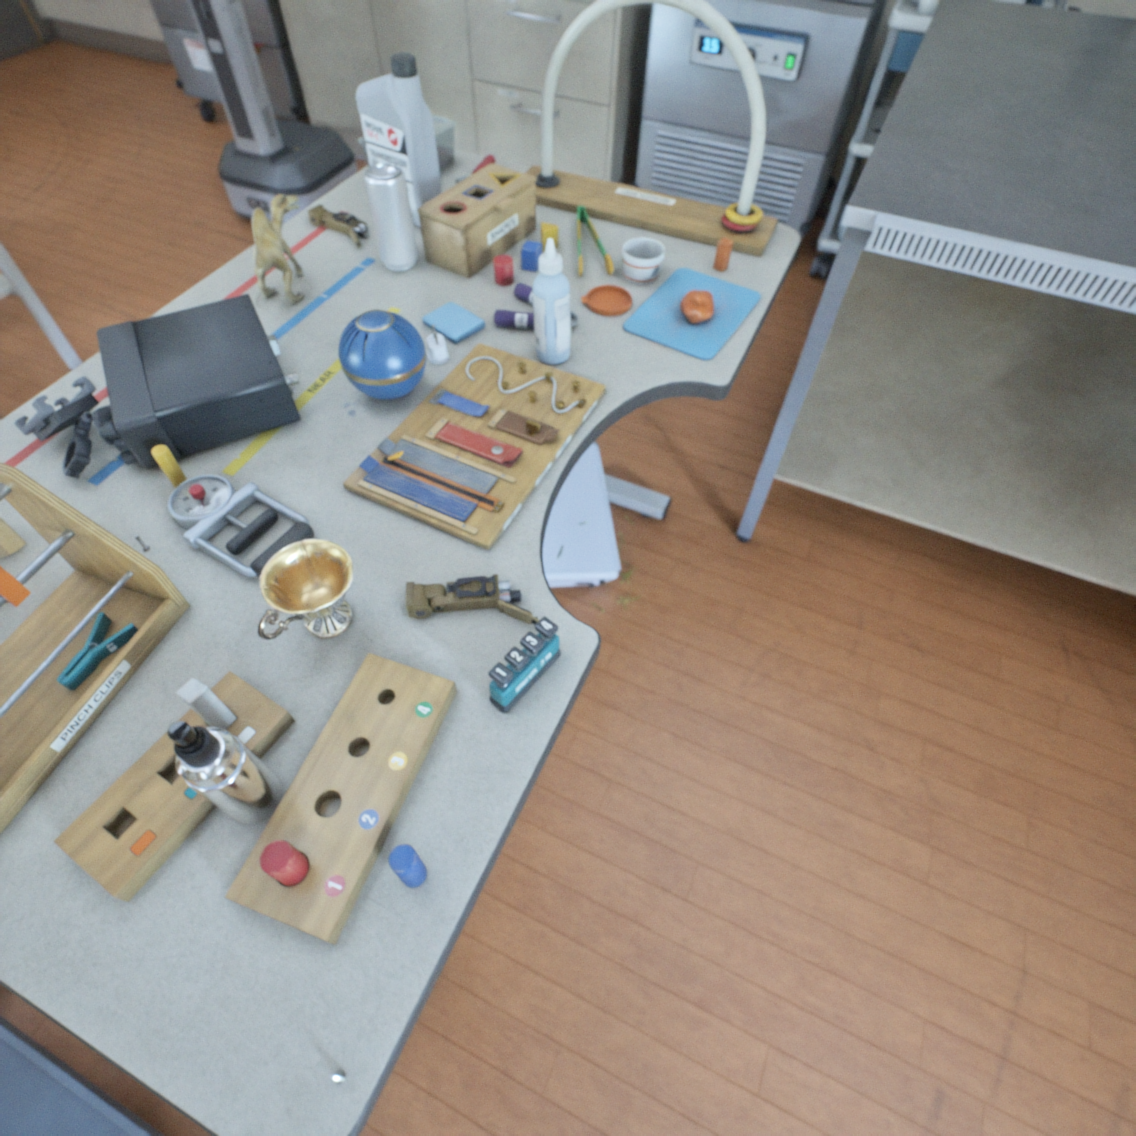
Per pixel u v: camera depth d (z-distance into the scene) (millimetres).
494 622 758
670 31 2199
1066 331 1982
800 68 2113
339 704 672
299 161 2507
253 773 577
